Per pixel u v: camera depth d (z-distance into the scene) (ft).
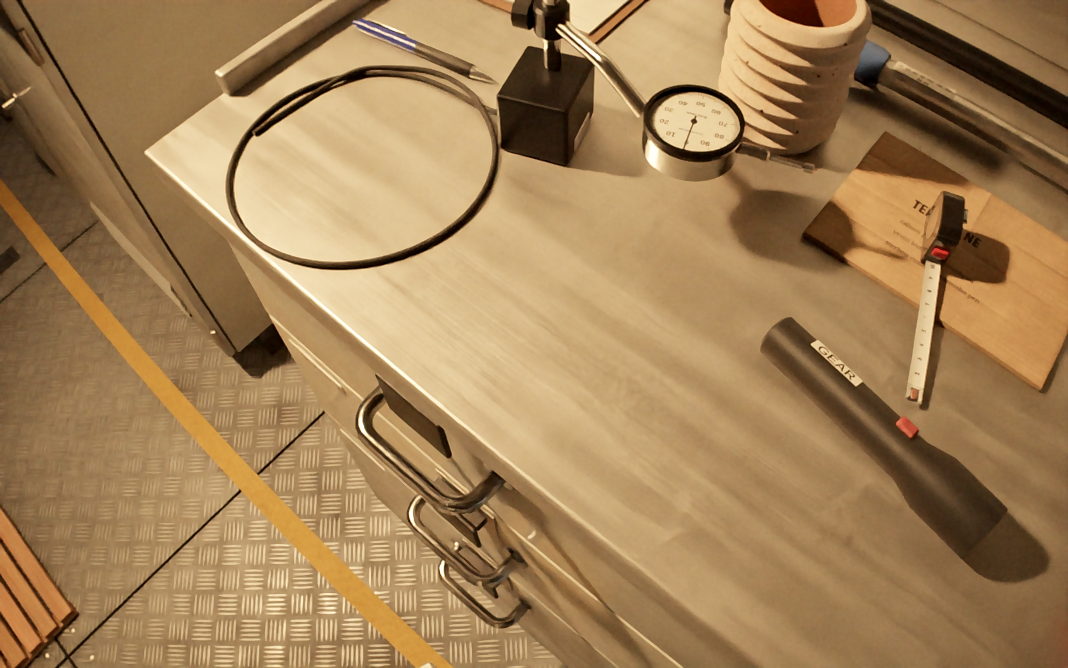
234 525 4.302
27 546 4.176
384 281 1.590
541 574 2.329
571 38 1.511
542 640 3.493
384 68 1.919
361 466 3.586
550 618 2.839
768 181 1.695
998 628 1.171
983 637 1.166
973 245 1.569
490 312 1.541
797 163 1.431
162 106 3.204
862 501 1.307
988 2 1.933
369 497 4.373
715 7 2.033
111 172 3.190
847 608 1.212
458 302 1.556
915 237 1.584
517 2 1.543
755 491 1.329
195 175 1.777
